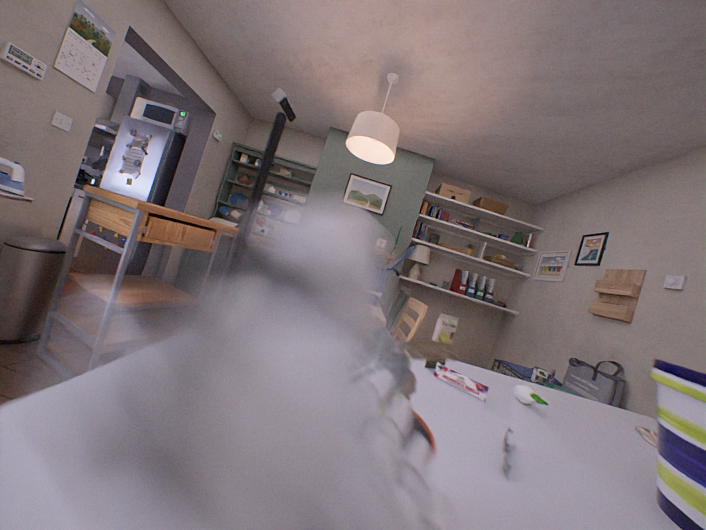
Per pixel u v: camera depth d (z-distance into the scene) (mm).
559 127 1769
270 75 2203
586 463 502
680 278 1439
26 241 1267
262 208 3121
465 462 396
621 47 1157
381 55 1639
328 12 1450
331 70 1916
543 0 1079
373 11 1365
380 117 1621
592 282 2025
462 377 694
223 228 1586
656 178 1764
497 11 1179
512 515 319
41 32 1209
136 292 1344
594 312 1866
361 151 1954
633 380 1536
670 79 1221
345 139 2781
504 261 2836
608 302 1833
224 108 2628
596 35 1143
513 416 625
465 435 474
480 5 1176
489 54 1404
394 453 101
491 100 1726
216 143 2675
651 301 1571
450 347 284
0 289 1233
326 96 2262
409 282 3080
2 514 174
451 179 3123
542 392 906
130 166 2471
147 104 2546
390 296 2750
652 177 1794
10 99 1180
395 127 1685
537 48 1288
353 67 1818
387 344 237
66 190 1518
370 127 1611
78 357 1269
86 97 1472
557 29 1172
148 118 2546
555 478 423
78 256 2458
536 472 424
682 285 1426
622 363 1627
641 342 1557
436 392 629
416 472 110
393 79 1778
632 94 1361
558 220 2631
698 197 1484
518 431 554
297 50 1817
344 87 2066
